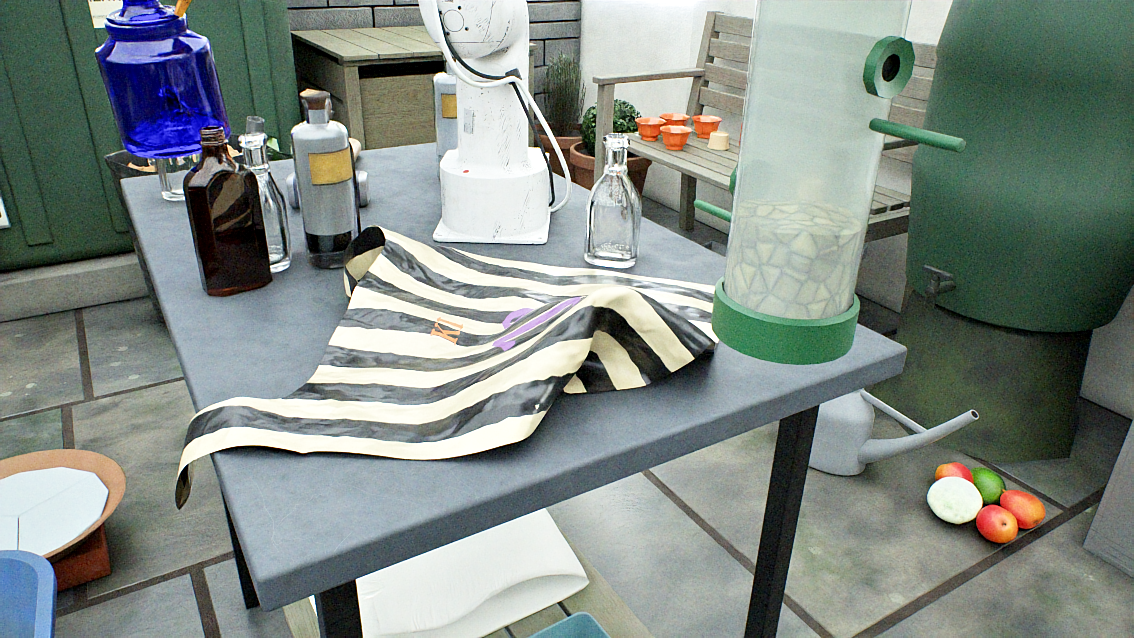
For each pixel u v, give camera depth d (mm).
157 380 2062
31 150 2256
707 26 2878
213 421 560
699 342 594
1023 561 1534
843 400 1708
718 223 3185
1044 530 1618
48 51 2188
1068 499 1707
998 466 1808
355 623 549
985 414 1811
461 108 869
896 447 1663
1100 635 1375
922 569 1509
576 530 1585
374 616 1056
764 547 824
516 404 540
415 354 655
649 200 3520
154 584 1435
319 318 719
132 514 1599
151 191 1041
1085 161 1503
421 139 2811
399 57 2619
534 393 544
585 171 3171
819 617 1397
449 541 497
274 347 669
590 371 637
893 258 2506
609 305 592
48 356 2161
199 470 1731
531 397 542
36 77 2197
